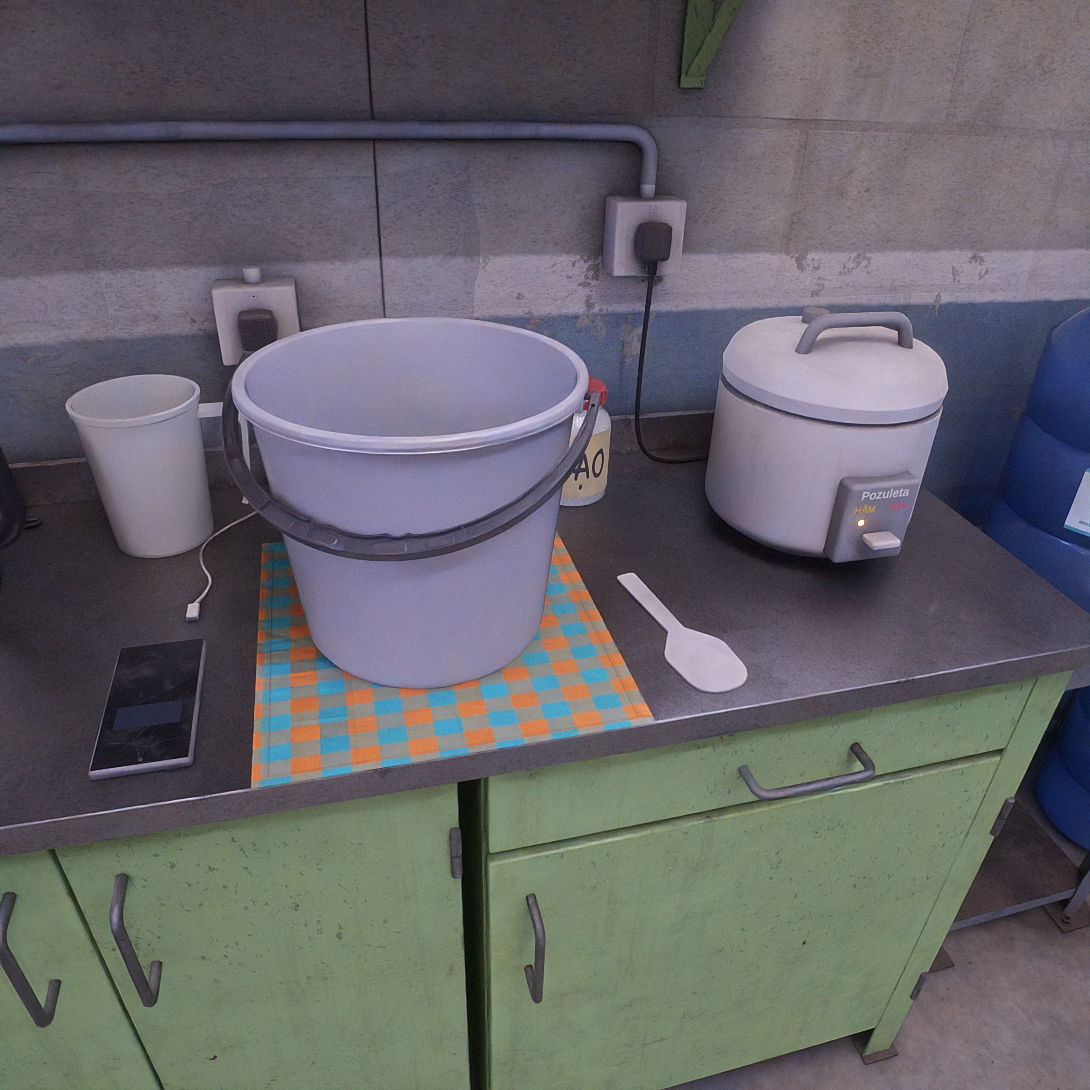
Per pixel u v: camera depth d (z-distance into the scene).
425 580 0.633
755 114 0.952
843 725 0.790
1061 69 1.016
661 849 0.816
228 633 0.764
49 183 0.808
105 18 0.751
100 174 0.816
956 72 0.985
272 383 0.703
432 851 0.731
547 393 0.750
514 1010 0.902
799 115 0.965
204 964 0.732
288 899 0.716
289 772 0.625
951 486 1.335
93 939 0.690
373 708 0.687
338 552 0.598
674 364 1.093
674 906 0.875
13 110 0.769
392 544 0.598
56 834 0.586
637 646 0.770
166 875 0.664
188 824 0.613
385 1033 0.862
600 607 0.820
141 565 0.853
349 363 0.771
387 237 0.919
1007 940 1.397
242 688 0.703
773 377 0.803
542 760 0.674
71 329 0.882
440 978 0.835
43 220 0.823
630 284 1.021
